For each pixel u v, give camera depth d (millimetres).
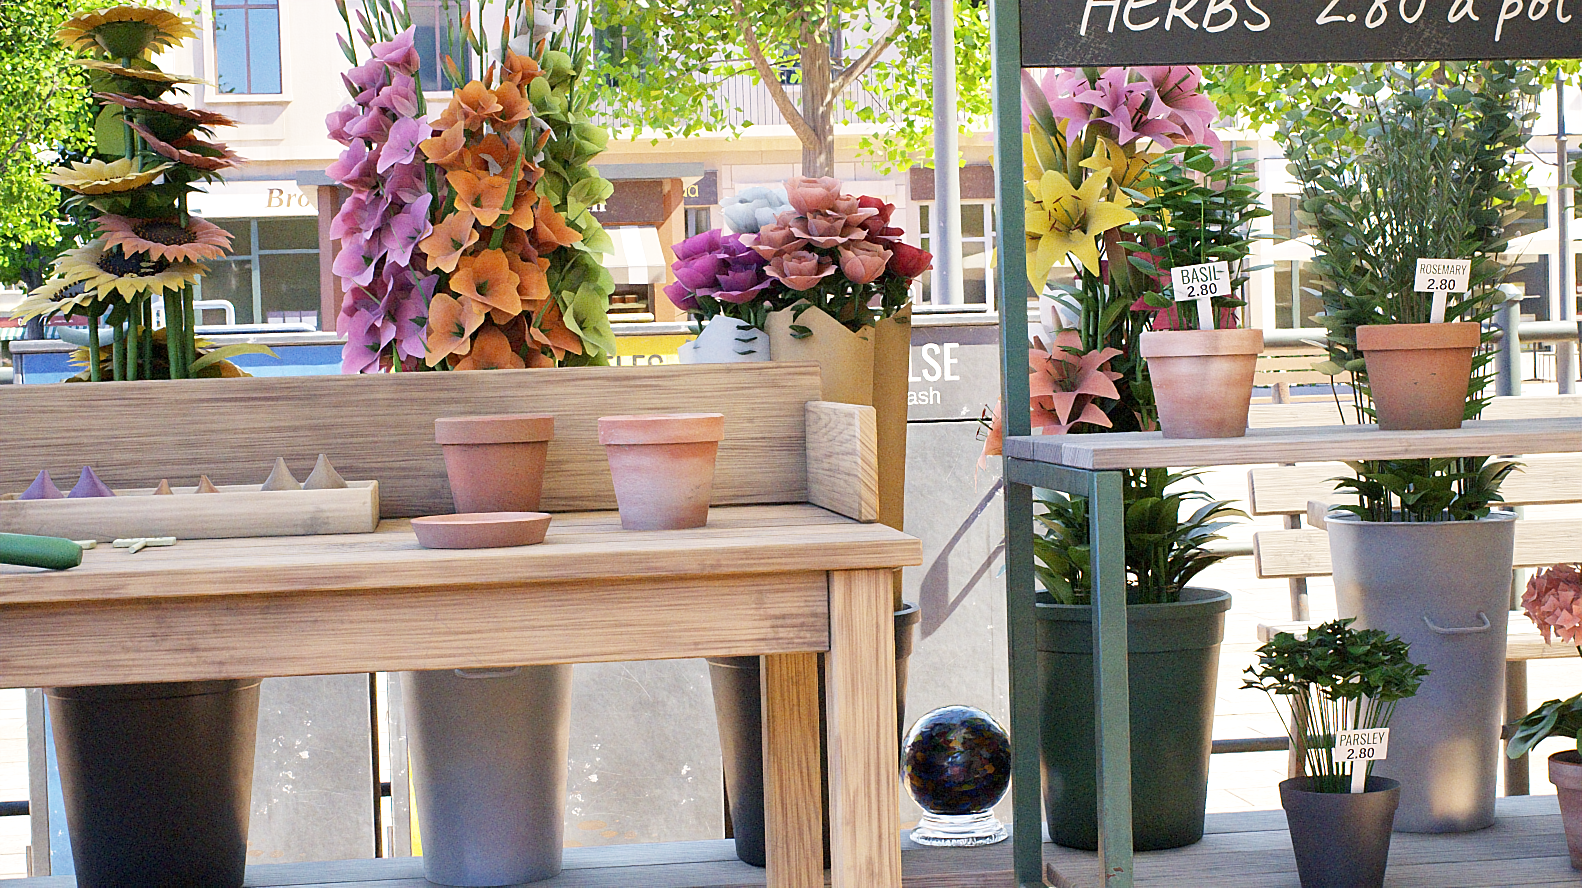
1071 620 2803
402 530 2440
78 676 2090
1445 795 2882
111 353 2781
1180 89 2785
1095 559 2335
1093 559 2342
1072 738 2835
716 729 4299
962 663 4350
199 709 2687
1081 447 2369
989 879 2761
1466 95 2905
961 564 4346
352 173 2738
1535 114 2889
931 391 4348
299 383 2591
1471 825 2894
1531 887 2496
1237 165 2454
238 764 2736
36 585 2056
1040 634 2841
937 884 2754
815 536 2209
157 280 2649
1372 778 2558
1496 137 2883
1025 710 2688
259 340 4195
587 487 2630
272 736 4206
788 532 2266
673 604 2150
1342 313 2910
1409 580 2860
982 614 4352
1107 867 2338
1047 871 2685
